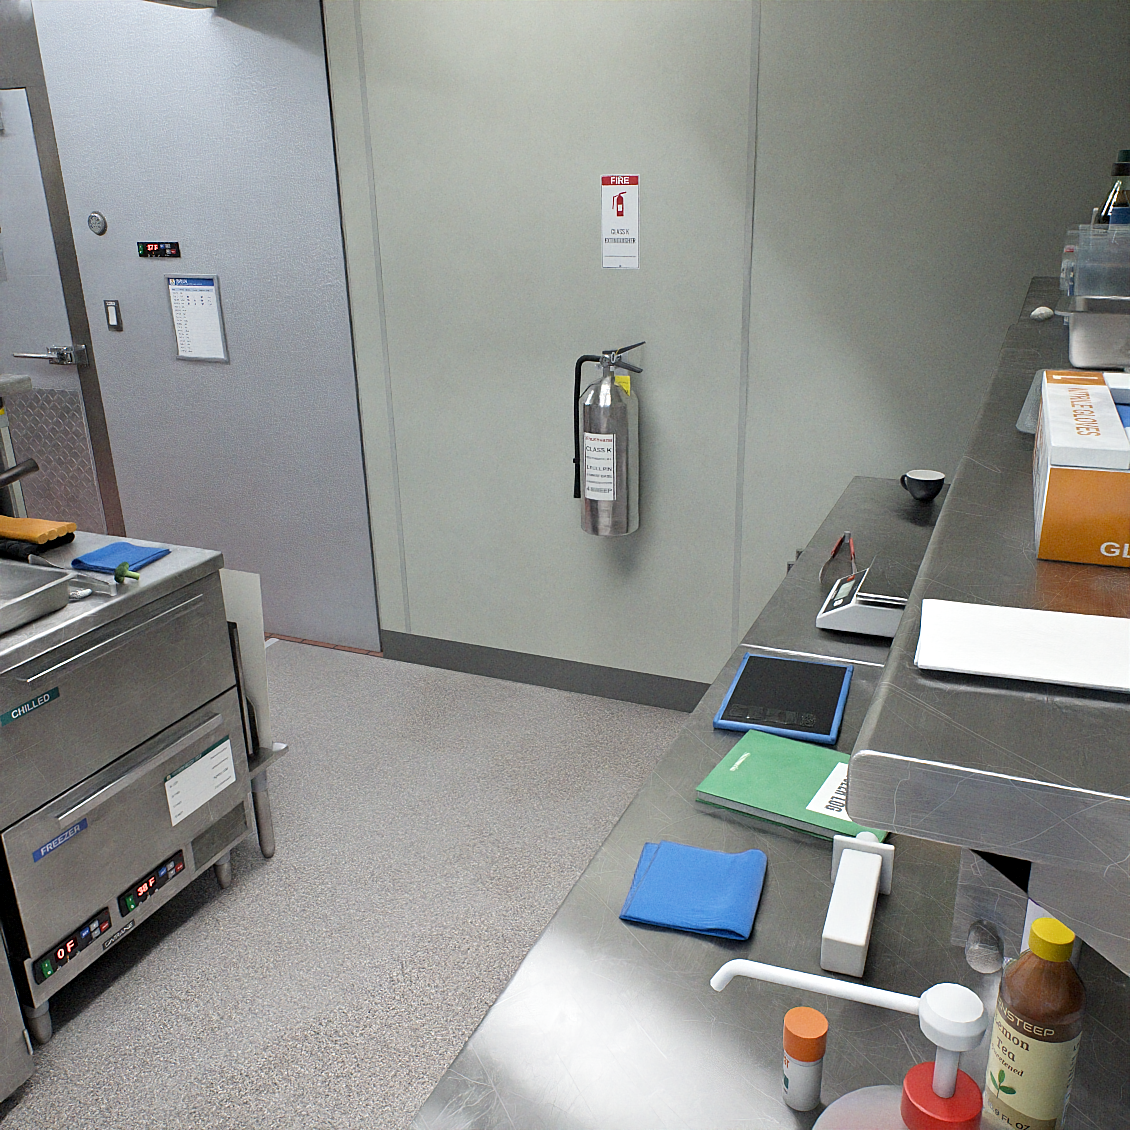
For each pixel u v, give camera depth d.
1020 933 0.479
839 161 2.800
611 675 3.614
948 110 2.662
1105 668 0.470
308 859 2.820
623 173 3.036
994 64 2.590
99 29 3.621
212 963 2.453
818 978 0.620
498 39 3.051
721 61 2.834
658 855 1.306
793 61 2.765
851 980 1.112
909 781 0.414
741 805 1.402
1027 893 0.472
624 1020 1.066
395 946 2.494
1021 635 0.504
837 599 1.977
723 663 3.428
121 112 3.697
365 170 3.355
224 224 3.681
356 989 2.365
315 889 2.701
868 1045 1.030
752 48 2.792
